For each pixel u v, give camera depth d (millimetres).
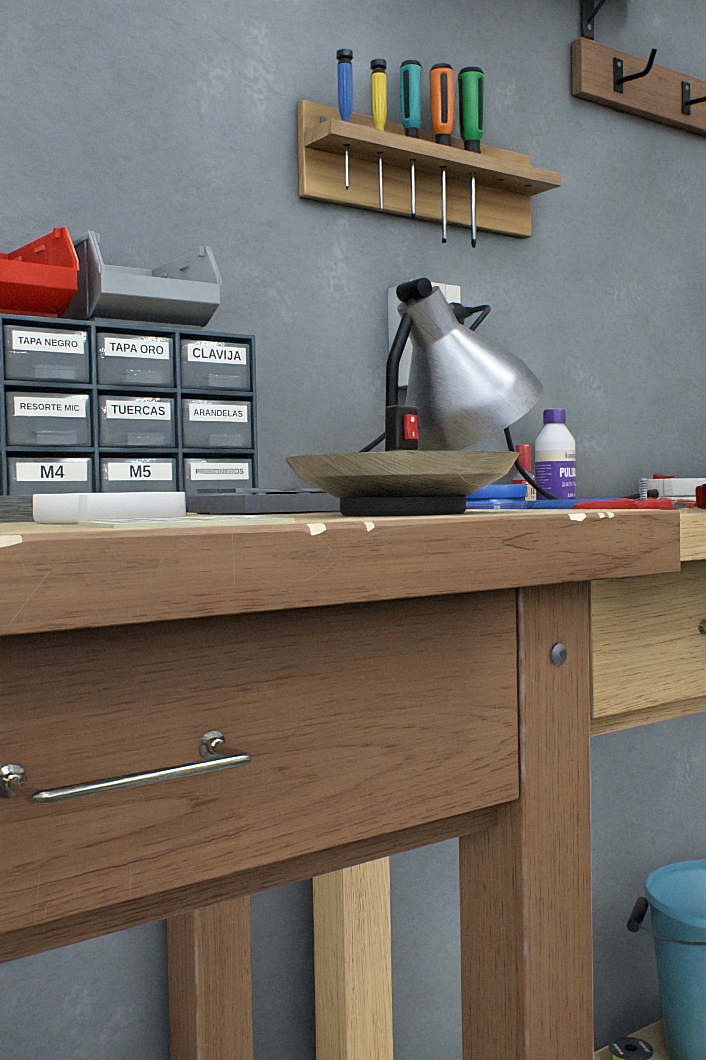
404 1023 1228
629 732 1461
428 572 518
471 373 958
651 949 1496
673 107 1466
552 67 1351
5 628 395
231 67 1074
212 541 447
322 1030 1114
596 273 1406
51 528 475
